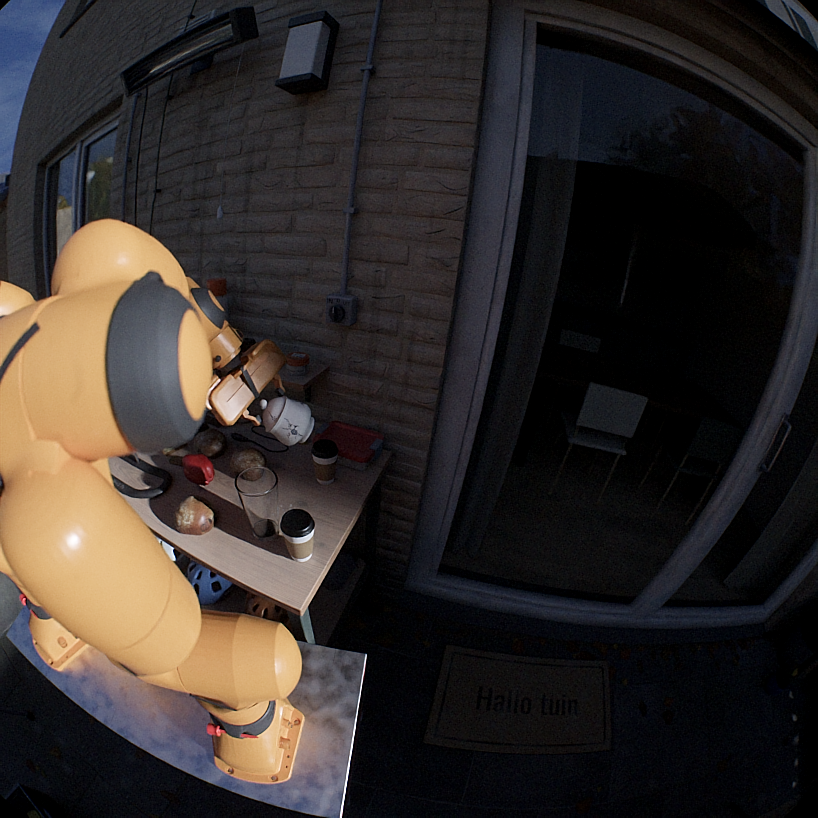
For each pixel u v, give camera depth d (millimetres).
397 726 905
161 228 955
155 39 587
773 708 474
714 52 303
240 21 451
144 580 155
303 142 736
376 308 885
